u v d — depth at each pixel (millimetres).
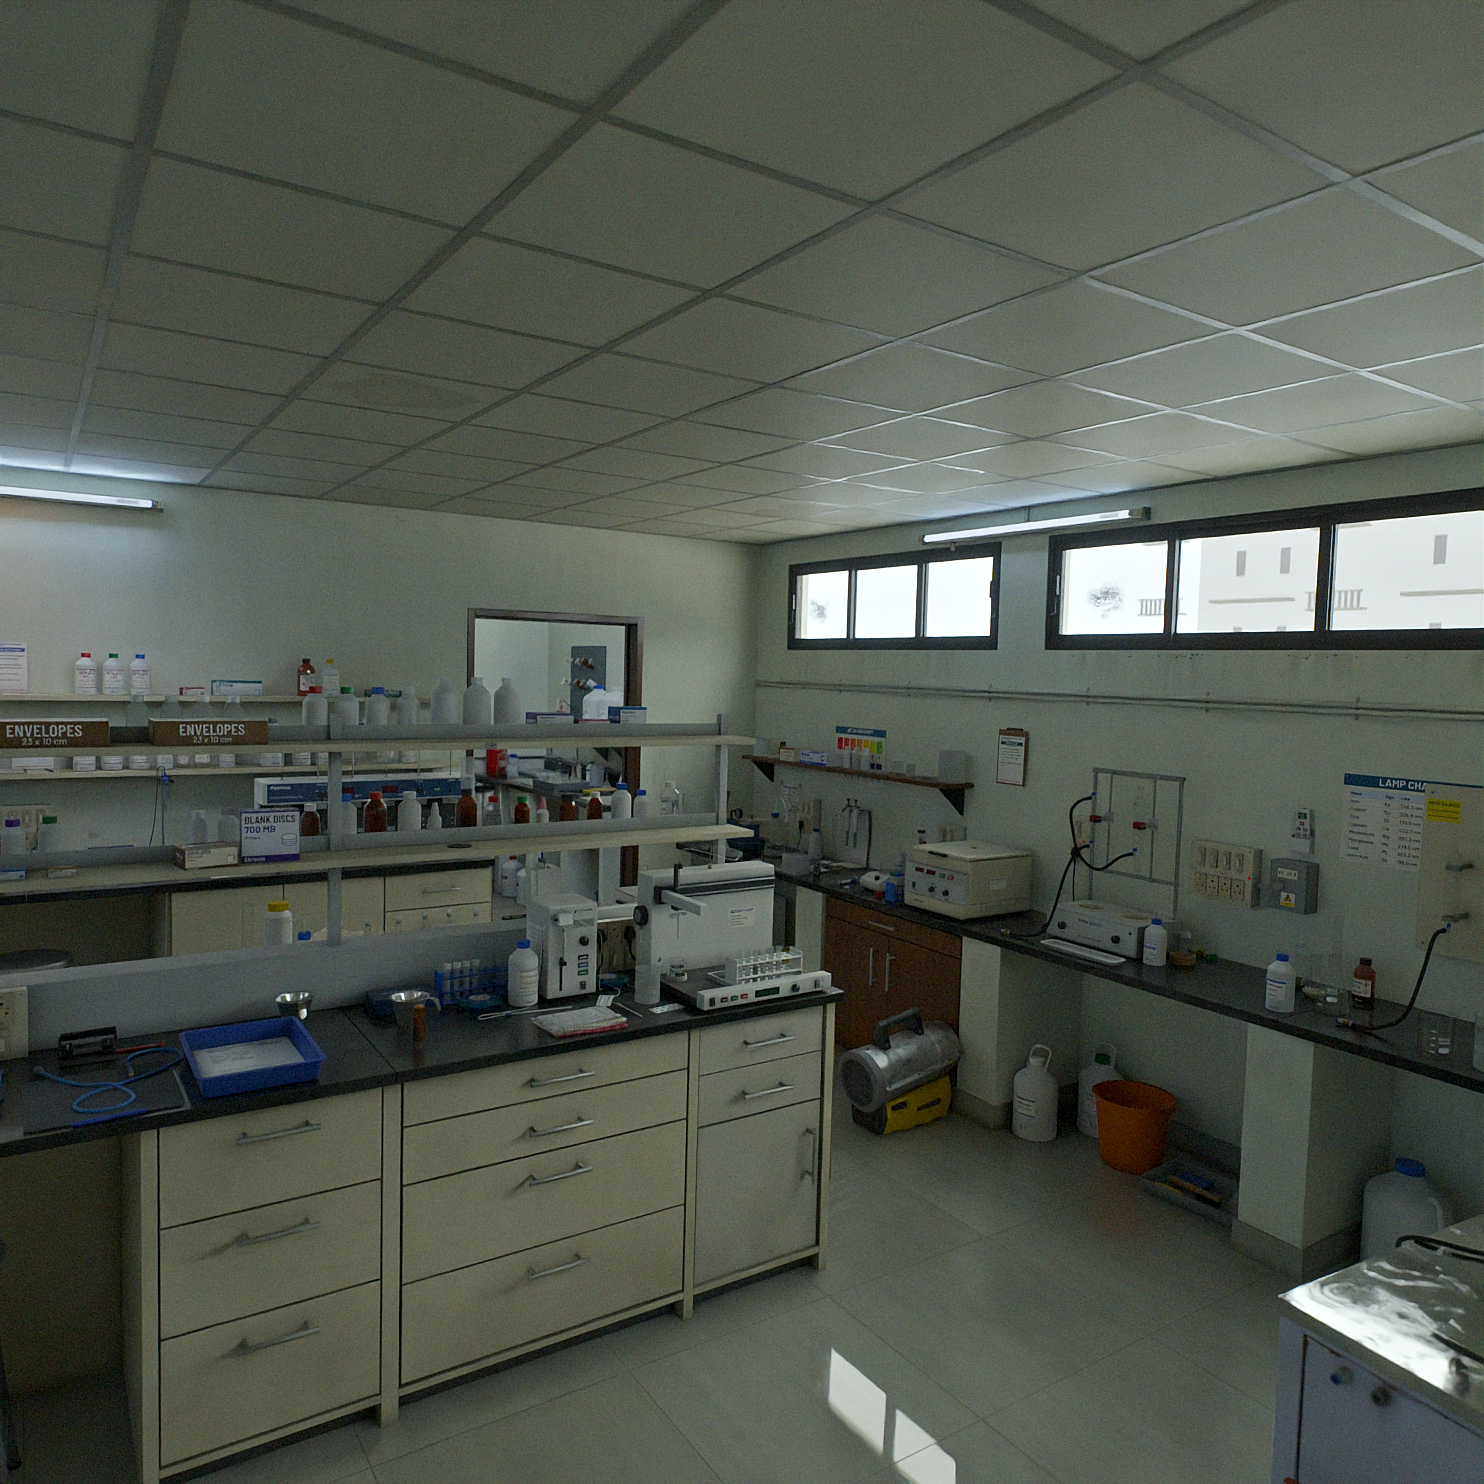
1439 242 1830
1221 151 1537
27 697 4381
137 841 4807
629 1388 2711
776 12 1241
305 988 2878
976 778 5066
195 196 1781
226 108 1492
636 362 2683
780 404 3065
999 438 3426
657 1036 2894
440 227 1879
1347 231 1795
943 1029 4432
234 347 2648
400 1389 2566
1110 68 1336
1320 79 1347
